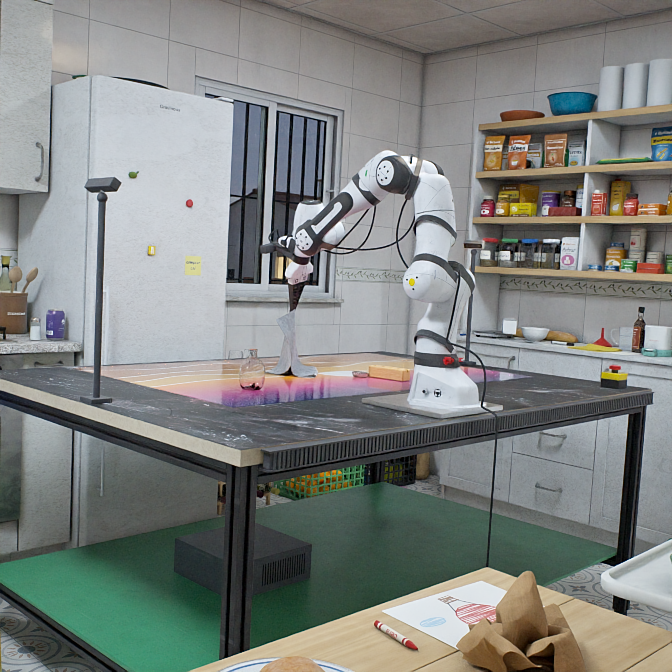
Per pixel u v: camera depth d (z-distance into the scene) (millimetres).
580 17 4199
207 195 3306
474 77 4825
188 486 3377
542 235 4523
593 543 3163
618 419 3786
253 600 2459
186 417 2000
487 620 1029
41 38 3124
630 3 3946
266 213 4388
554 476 4020
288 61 4366
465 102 4875
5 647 2581
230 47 4108
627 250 4174
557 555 3004
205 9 3988
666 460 3628
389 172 2318
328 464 1875
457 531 3227
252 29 4189
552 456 4026
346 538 3074
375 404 2322
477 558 2929
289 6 4273
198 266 3308
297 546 2621
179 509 3357
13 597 2455
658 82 3826
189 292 3292
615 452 3799
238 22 4126
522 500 4153
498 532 3241
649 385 3678
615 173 4071
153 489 3263
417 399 2309
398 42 4839
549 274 4153
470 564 2864
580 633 1111
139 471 3212
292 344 2842
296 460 1747
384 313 5060
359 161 4793
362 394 2520
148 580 2569
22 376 2525
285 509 3401
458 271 2304
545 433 4001
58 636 2263
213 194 3326
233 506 1727
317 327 4690
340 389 2599
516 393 2721
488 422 2243
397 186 2323
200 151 3264
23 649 2574
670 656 1054
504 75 4677
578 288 4374
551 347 4005
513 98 4638
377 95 4843
